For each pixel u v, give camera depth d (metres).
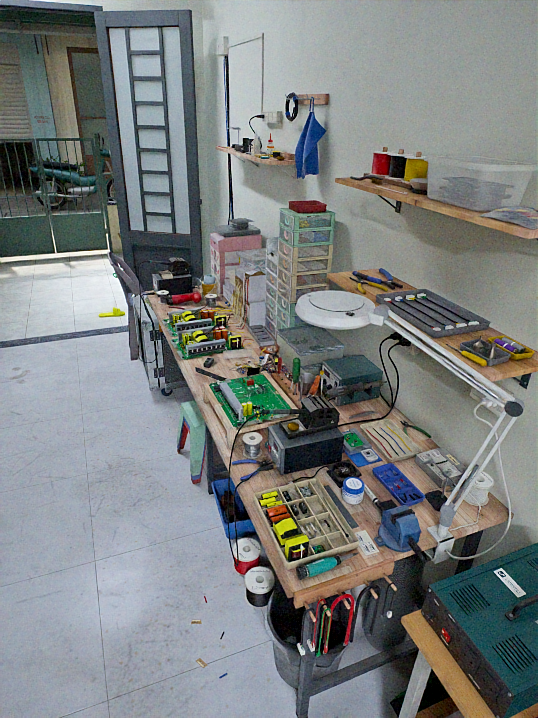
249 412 1.634
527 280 1.207
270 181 2.656
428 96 1.425
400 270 1.690
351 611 1.177
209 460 2.341
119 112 3.329
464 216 1.081
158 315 2.583
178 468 2.615
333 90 1.908
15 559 2.064
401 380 1.789
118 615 1.850
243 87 2.812
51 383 3.370
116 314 4.440
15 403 3.135
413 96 1.486
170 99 3.219
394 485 1.453
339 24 1.795
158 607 1.885
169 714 1.549
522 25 1.104
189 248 3.655
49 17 4.956
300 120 2.211
